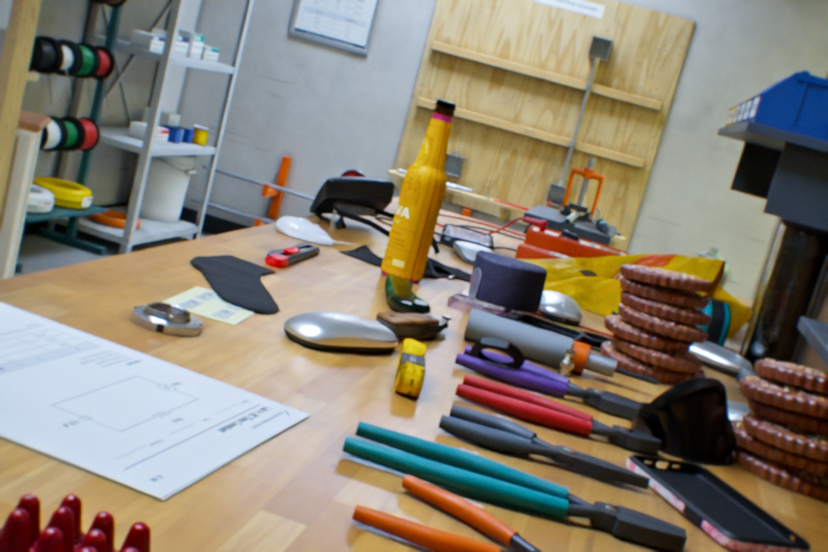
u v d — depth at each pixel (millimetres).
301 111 6290
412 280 1437
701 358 1424
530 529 716
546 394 1067
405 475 750
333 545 614
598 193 3519
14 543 326
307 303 1172
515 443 850
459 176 6067
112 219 5454
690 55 5816
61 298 943
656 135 5891
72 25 5096
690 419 972
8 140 3282
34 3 3207
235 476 671
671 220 5943
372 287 1349
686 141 5875
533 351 1183
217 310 1040
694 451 973
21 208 3754
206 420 746
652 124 5888
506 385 1060
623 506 765
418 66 6119
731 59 5776
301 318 1014
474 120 6040
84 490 597
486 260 1362
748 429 993
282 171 6311
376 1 6112
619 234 5877
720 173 5860
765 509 895
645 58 5853
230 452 702
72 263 4942
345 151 6266
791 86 1366
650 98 5873
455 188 6029
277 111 6319
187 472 653
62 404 705
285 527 620
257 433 748
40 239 5222
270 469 697
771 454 978
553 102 5980
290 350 976
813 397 968
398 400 916
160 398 763
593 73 5861
